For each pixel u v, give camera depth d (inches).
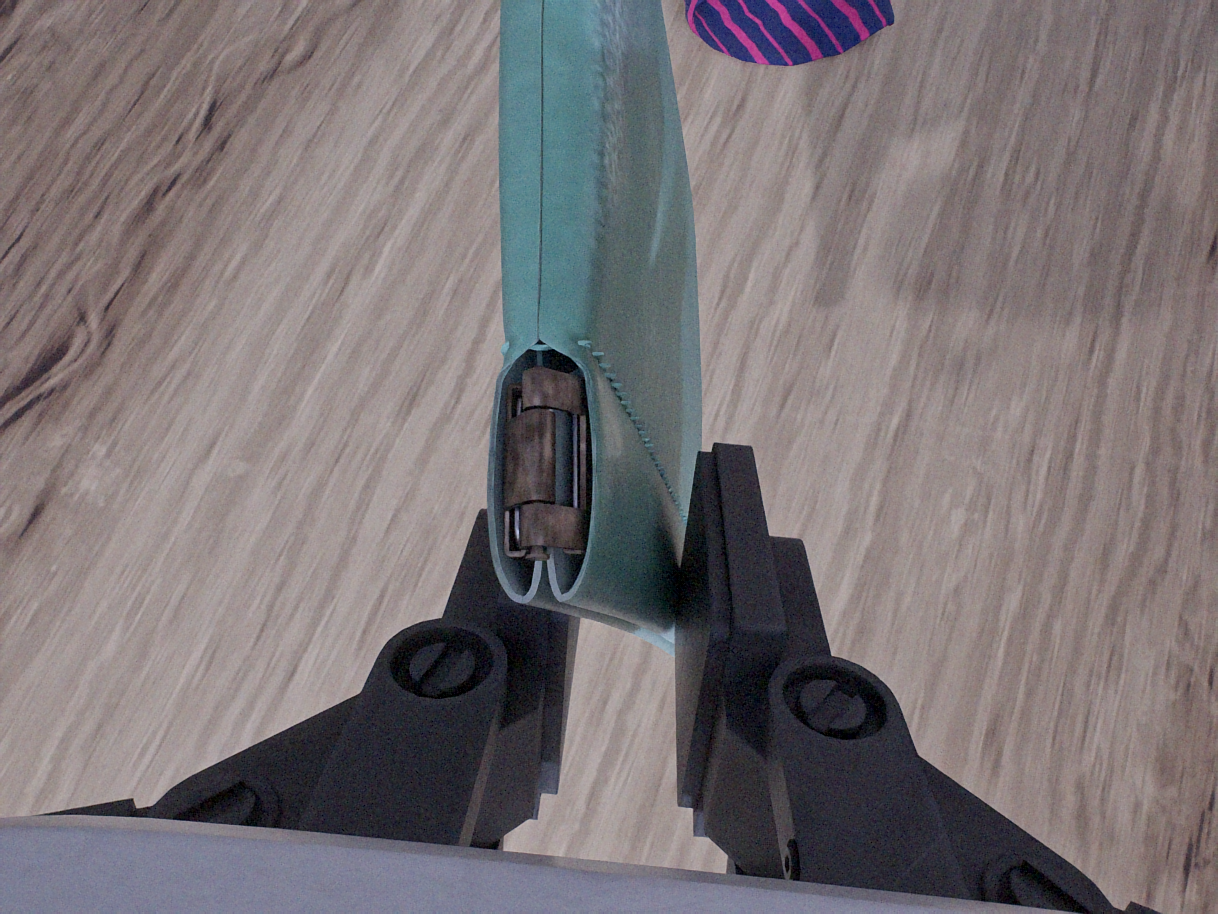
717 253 12.61
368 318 12.28
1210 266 12.51
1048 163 13.11
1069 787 10.20
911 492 11.40
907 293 12.38
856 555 11.13
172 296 12.41
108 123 13.42
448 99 13.54
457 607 3.65
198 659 10.73
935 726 10.43
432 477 11.50
